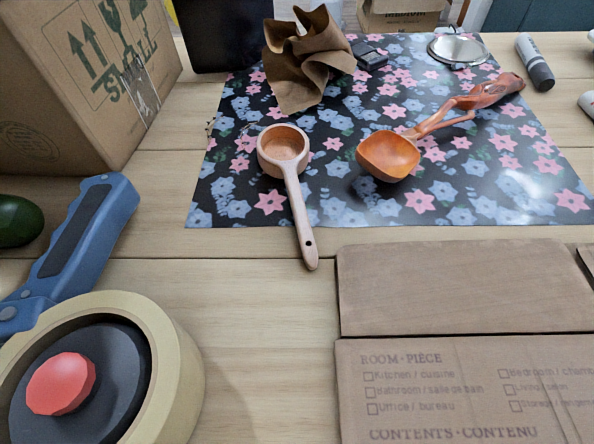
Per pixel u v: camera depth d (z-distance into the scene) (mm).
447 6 2182
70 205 235
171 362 160
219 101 388
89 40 261
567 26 1439
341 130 349
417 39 469
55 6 228
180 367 159
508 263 235
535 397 183
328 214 280
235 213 282
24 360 165
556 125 349
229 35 389
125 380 157
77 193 301
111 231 241
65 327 176
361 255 242
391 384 188
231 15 372
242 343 216
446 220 273
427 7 1895
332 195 293
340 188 298
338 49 363
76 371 145
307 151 287
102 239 231
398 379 190
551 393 184
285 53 384
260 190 298
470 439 172
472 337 204
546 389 185
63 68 237
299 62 388
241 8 374
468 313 213
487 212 278
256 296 236
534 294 220
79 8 249
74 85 248
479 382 188
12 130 265
